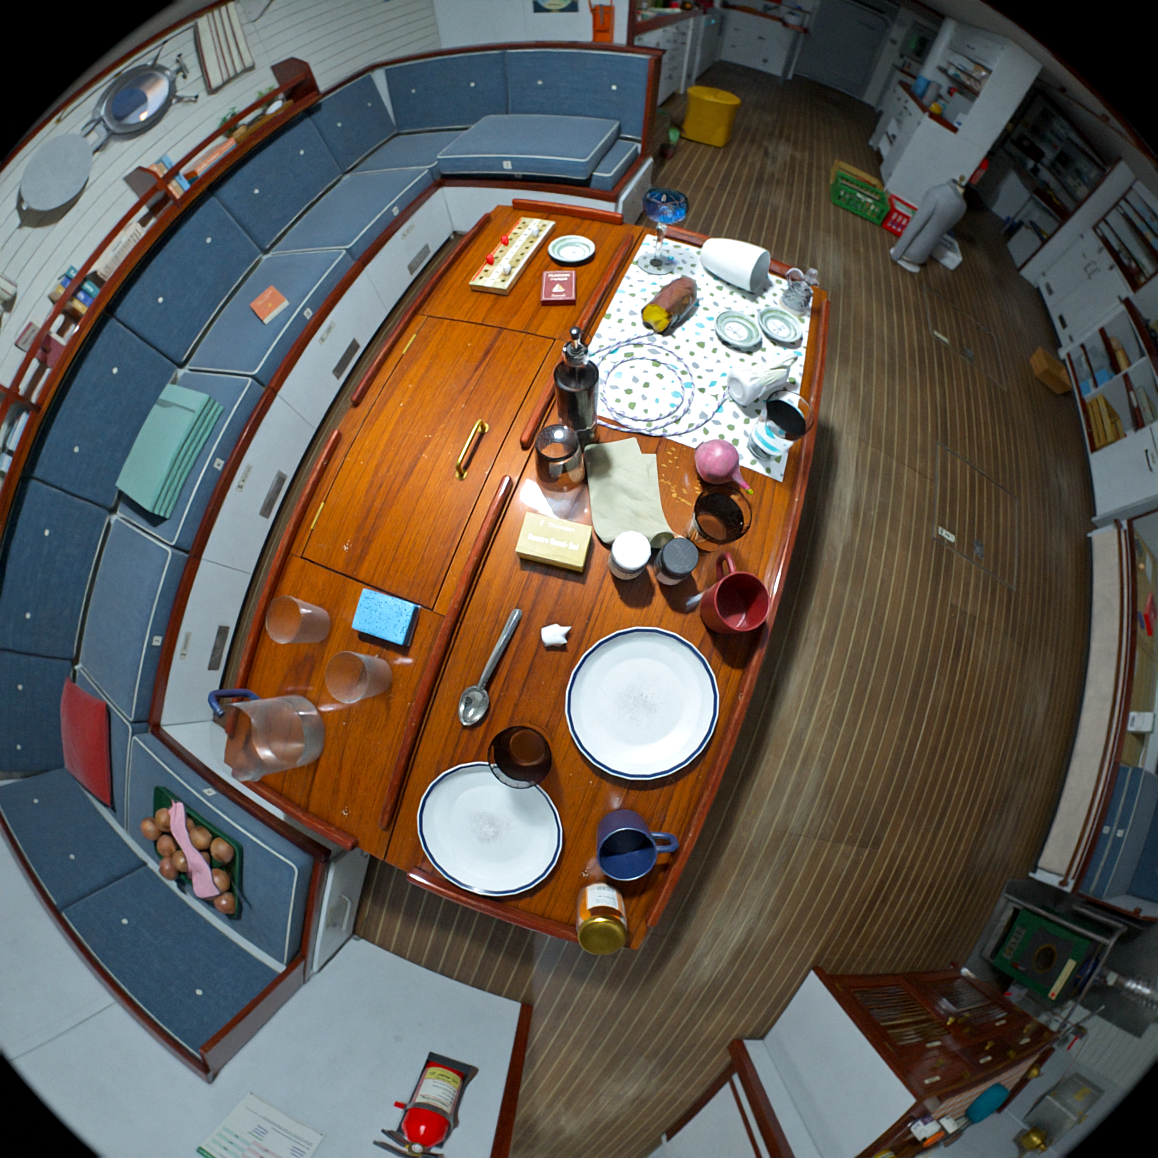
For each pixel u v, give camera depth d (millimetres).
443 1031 956
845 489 1461
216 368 1069
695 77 1931
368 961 1153
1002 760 1315
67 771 848
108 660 940
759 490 690
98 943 430
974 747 1329
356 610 638
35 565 695
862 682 1373
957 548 1434
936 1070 490
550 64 852
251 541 1325
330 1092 527
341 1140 380
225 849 821
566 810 630
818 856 1296
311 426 1416
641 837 620
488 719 648
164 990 478
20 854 388
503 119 1117
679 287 679
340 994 929
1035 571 1421
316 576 677
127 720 926
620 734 640
